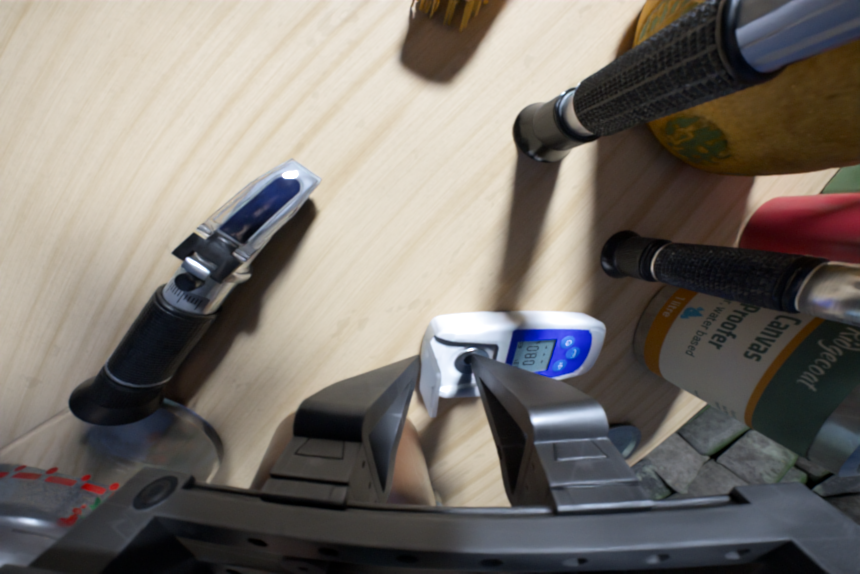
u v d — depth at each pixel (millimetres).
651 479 571
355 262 129
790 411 94
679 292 157
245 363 136
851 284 60
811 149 81
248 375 139
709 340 129
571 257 149
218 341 130
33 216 94
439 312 146
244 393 143
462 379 139
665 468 560
